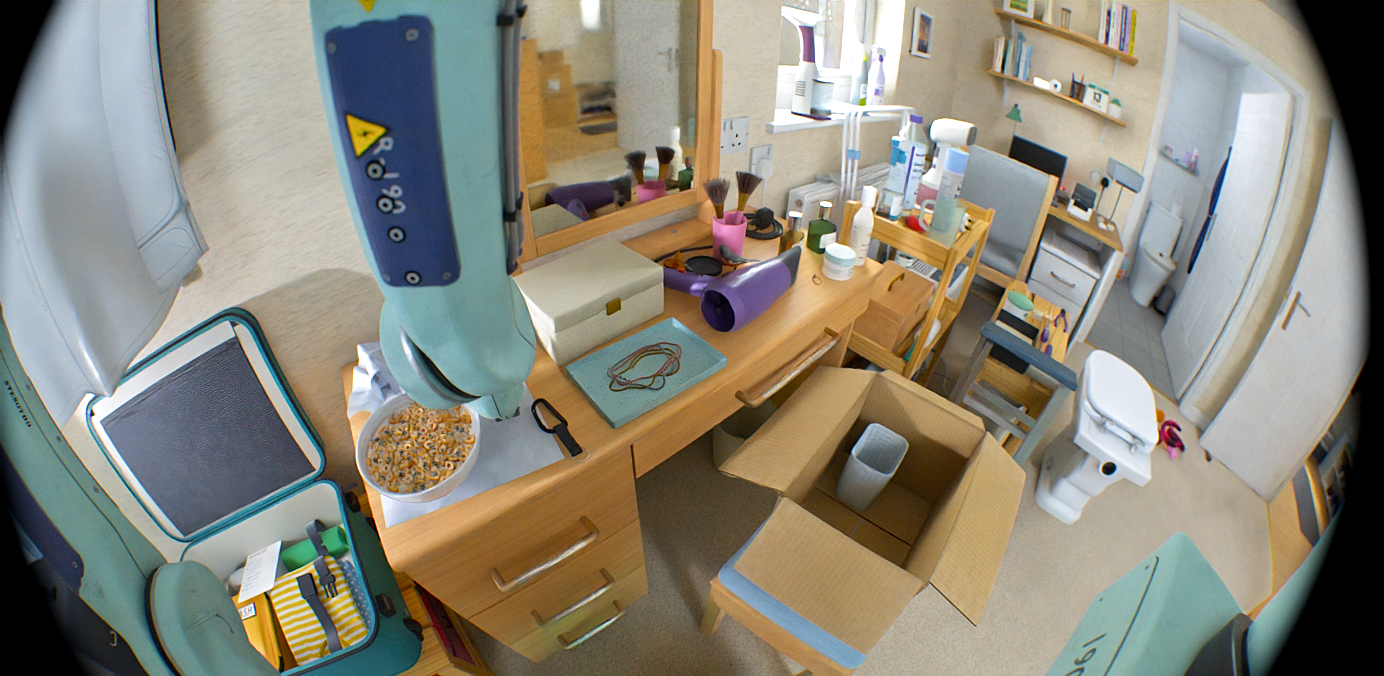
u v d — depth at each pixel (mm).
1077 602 720
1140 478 684
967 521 441
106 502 60
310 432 527
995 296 2142
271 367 462
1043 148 1502
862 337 1096
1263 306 638
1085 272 1361
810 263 861
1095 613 106
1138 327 1880
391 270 158
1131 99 1083
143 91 129
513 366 239
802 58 1074
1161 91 905
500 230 188
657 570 1030
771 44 912
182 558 313
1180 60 1271
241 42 277
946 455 630
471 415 472
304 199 455
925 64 1519
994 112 1776
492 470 461
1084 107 1235
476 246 175
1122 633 69
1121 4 805
